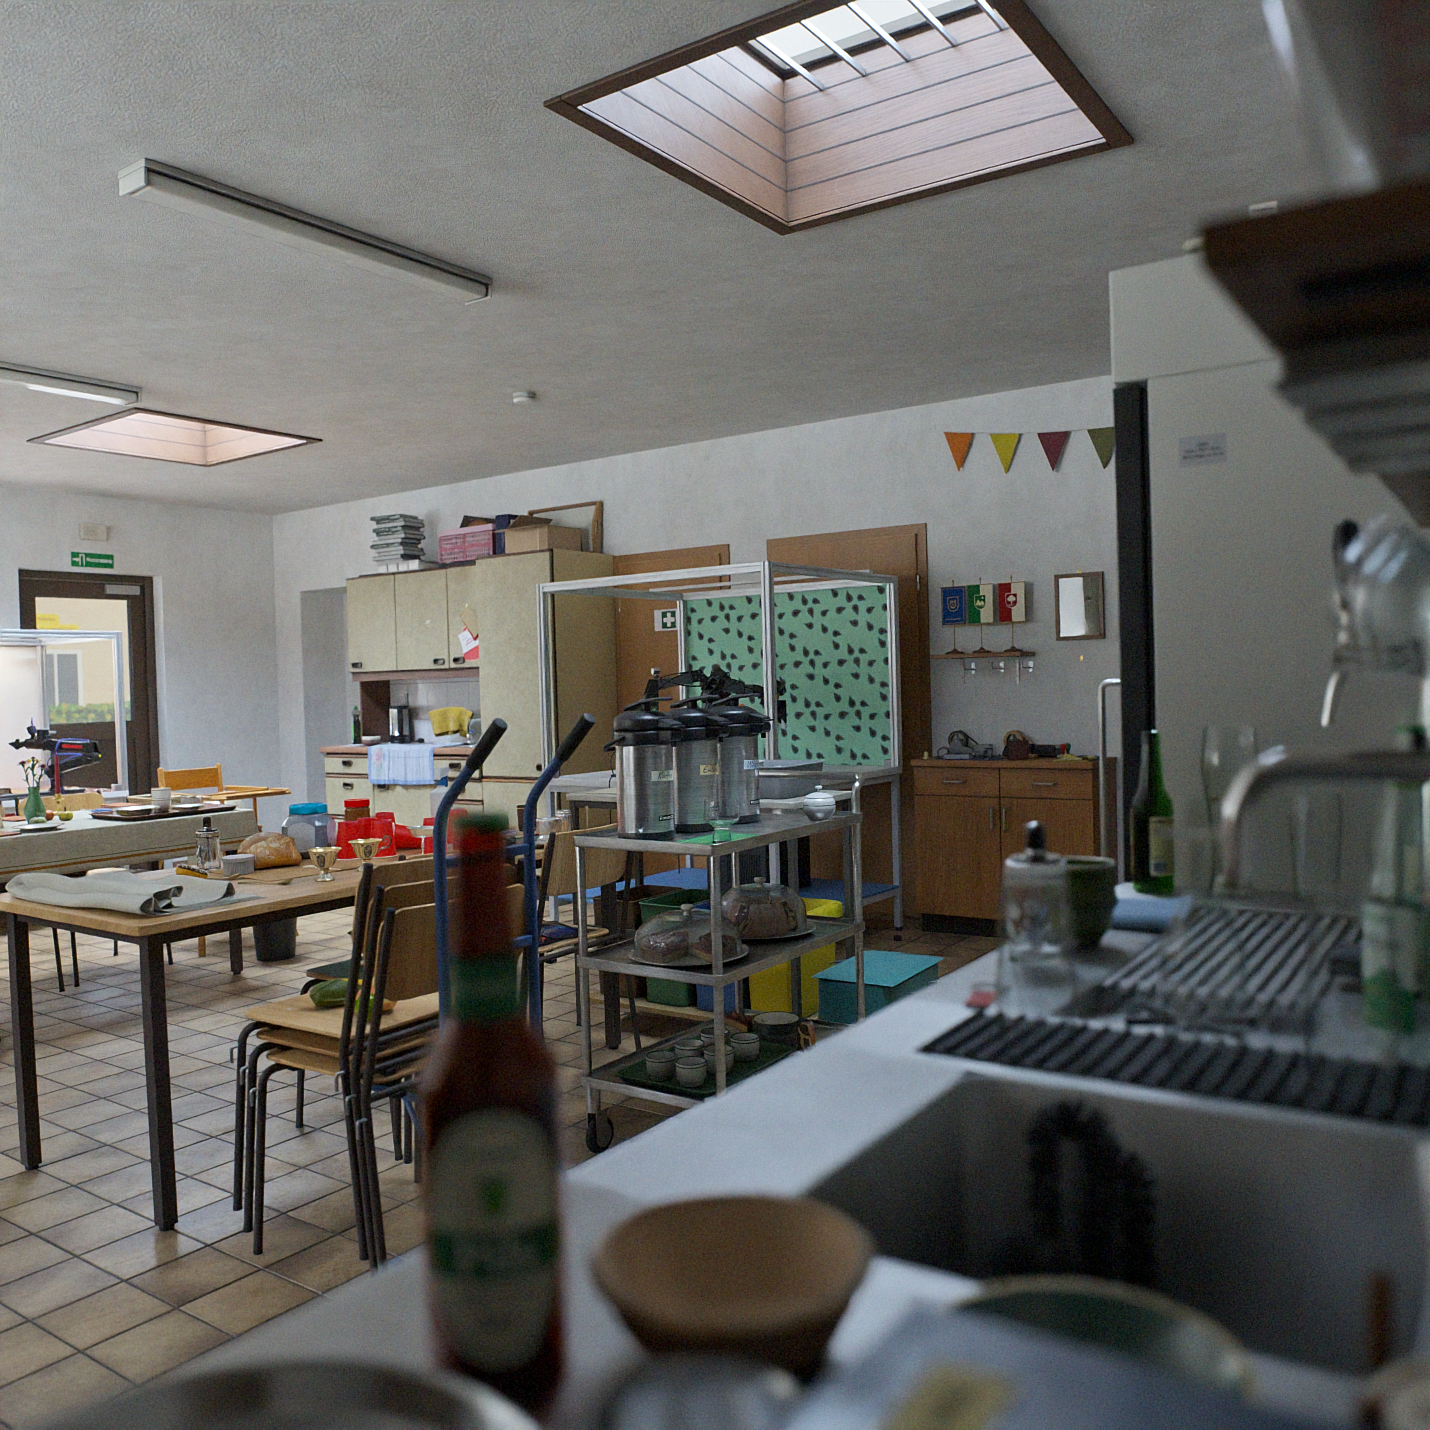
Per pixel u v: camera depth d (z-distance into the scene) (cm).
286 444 668.1
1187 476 182.8
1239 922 156.2
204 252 374.1
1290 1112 87.4
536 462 748.2
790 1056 337.1
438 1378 52.8
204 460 711.7
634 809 315.3
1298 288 56.8
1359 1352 83.3
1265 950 140.0
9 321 432.7
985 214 363.7
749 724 350.7
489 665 720.6
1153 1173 91.3
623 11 247.0
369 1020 261.8
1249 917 159.5
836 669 618.1
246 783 908.8
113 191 325.2
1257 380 176.5
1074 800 544.2
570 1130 339.1
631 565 726.6
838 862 653.4
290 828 367.7
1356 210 50.0
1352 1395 52.5
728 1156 83.1
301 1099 344.9
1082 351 522.6
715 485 694.2
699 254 392.4
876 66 347.7
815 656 625.3
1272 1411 37.4
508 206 347.8
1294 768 68.8
